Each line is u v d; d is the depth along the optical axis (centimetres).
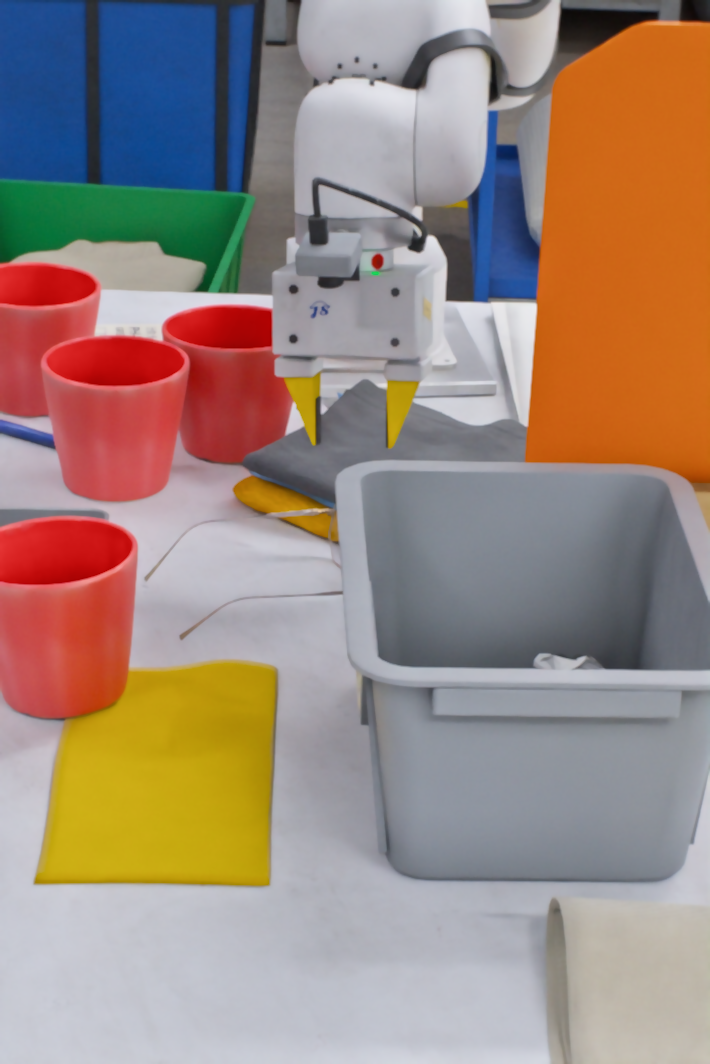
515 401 216.7
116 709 169.7
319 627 181.8
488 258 464.1
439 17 179.7
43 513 192.0
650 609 171.2
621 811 150.7
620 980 140.1
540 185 481.2
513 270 481.3
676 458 179.8
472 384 220.6
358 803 160.7
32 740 166.4
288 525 196.7
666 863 152.7
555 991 142.9
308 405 183.7
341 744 167.2
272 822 158.4
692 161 169.4
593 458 179.7
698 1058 137.0
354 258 173.0
